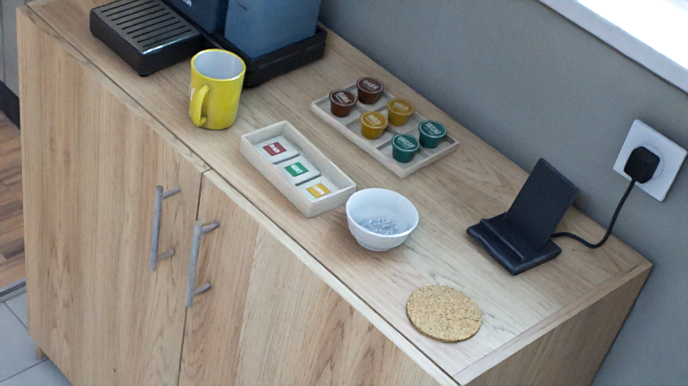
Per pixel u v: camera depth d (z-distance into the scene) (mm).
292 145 1701
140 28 1797
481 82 1735
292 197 1611
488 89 1730
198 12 1800
